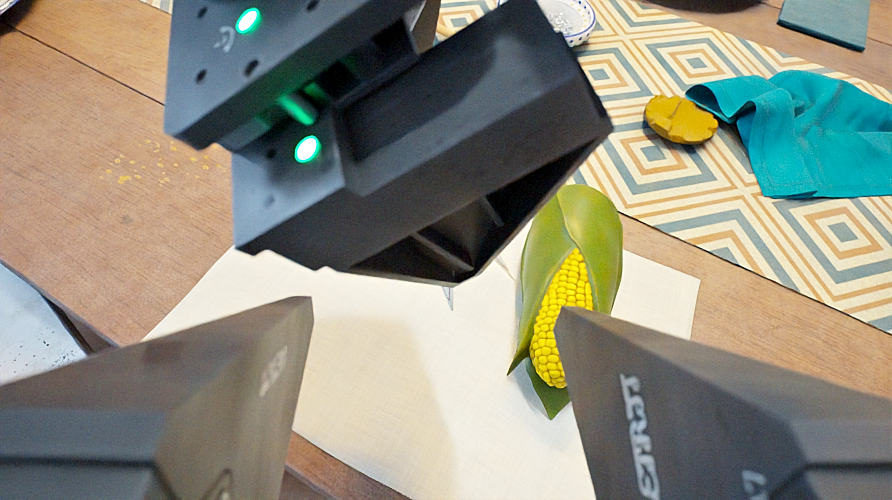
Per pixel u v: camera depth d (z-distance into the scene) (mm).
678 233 388
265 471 98
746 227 396
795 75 492
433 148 91
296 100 95
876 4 627
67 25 506
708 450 76
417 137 93
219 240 363
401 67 98
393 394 305
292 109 96
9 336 363
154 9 530
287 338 113
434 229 151
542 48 88
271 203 98
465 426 296
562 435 296
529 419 300
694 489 79
